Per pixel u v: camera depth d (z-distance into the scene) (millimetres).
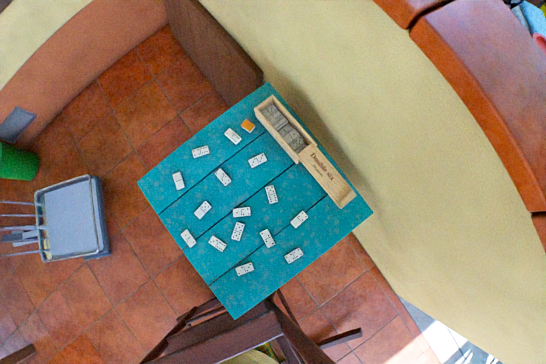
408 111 328
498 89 190
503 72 192
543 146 187
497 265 330
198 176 628
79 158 1199
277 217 622
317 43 406
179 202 624
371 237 938
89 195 1004
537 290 259
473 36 194
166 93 1219
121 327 1144
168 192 625
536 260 241
